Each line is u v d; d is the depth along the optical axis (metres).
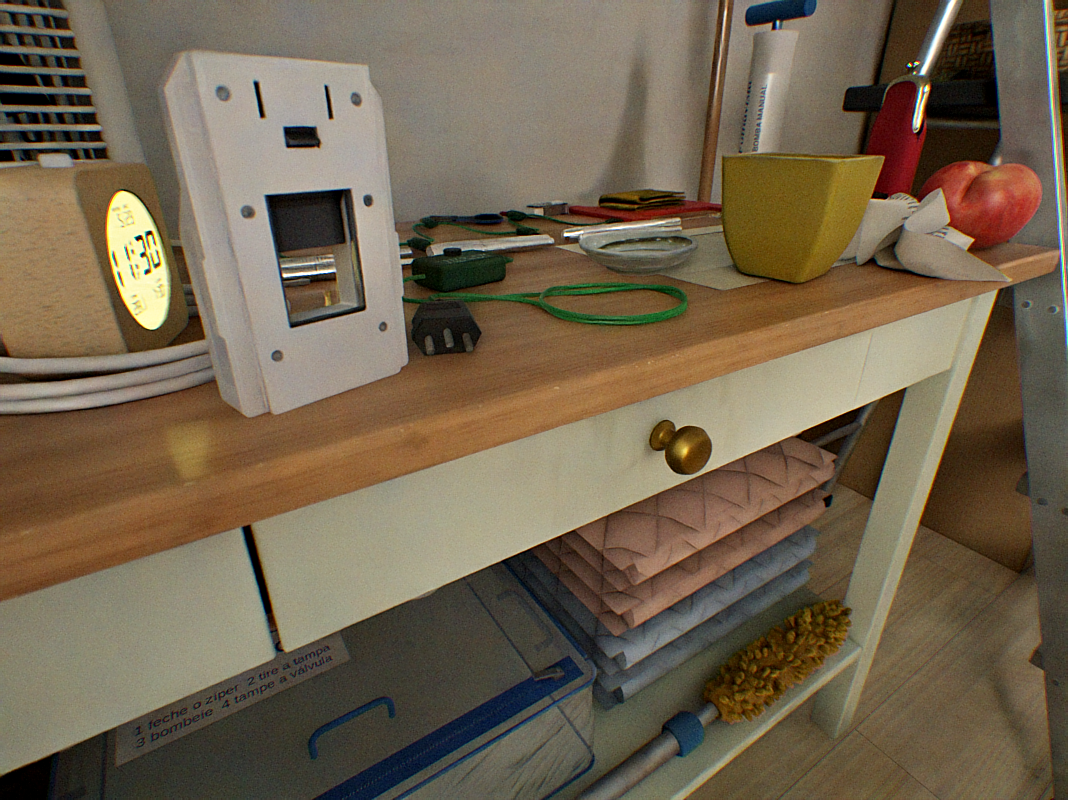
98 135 0.384
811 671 0.699
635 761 0.592
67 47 0.394
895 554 0.700
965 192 0.528
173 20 0.568
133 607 0.227
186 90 0.184
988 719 0.876
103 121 0.371
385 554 0.283
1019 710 0.889
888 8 1.148
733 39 0.960
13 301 0.239
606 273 0.464
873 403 1.204
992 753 0.828
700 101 0.968
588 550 0.645
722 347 0.317
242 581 0.248
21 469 0.196
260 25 0.607
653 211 0.776
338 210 0.235
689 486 0.690
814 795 0.776
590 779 0.612
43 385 0.230
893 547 0.699
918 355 0.548
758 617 0.816
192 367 0.255
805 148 1.158
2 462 0.200
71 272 0.240
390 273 0.254
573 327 0.337
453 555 0.308
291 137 0.206
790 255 0.411
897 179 0.587
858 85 1.180
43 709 0.221
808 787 0.785
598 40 0.826
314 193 0.222
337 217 0.235
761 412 0.426
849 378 0.483
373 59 0.676
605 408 0.283
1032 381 0.651
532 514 0.330
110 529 0.179
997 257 0.522
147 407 0.239
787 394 0.437
